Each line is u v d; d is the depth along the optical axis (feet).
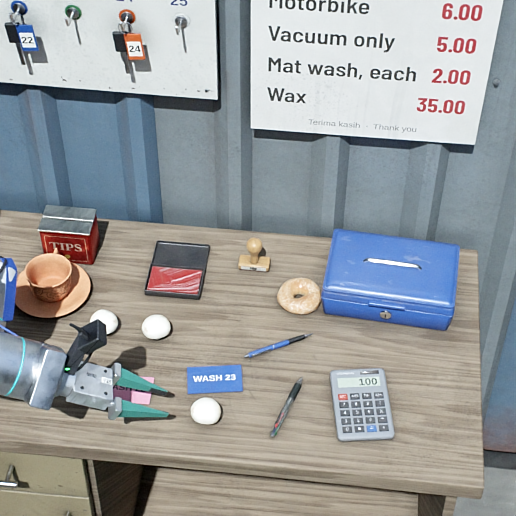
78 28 6.801
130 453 6.685
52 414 6.845
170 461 6.699
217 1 6.669
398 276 7.228
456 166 7.417
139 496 8.961
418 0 6.437
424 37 6.608
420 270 7.263
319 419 6.822
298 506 8.903
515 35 6.659
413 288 7.161
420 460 6.635
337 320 7.337
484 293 8.223
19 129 7.611
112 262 7.672
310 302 7.333
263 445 6.699
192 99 7.262
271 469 6.640
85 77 7.060
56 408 6.874
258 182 7.714
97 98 7.341
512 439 9.467
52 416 6.836
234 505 8.908
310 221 7.898
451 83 6.819
